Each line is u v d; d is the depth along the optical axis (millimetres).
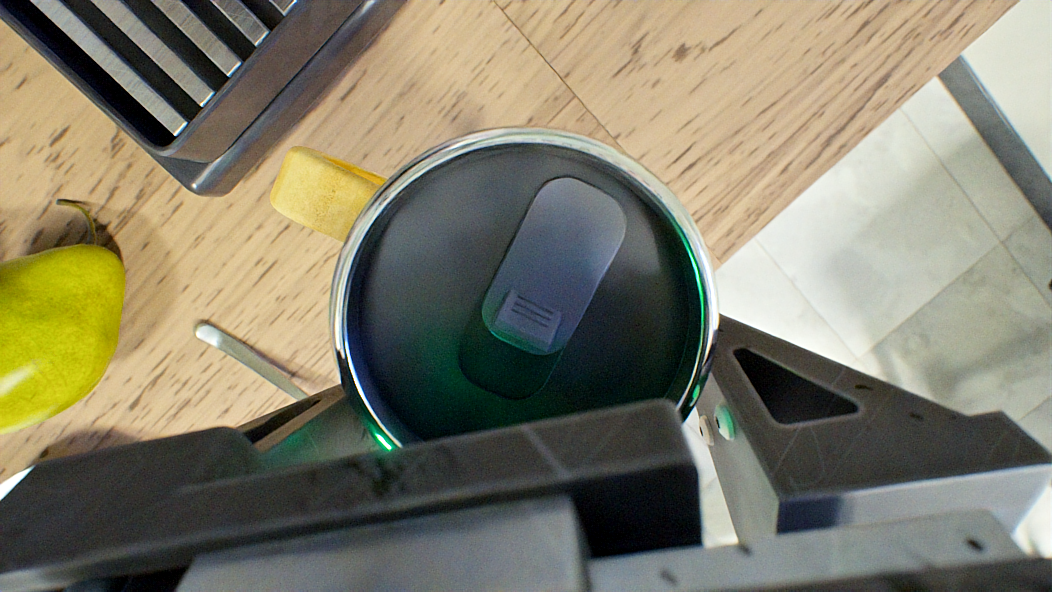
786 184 214
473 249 79
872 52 205
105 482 56
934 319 1174
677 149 210
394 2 180
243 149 182
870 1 201
